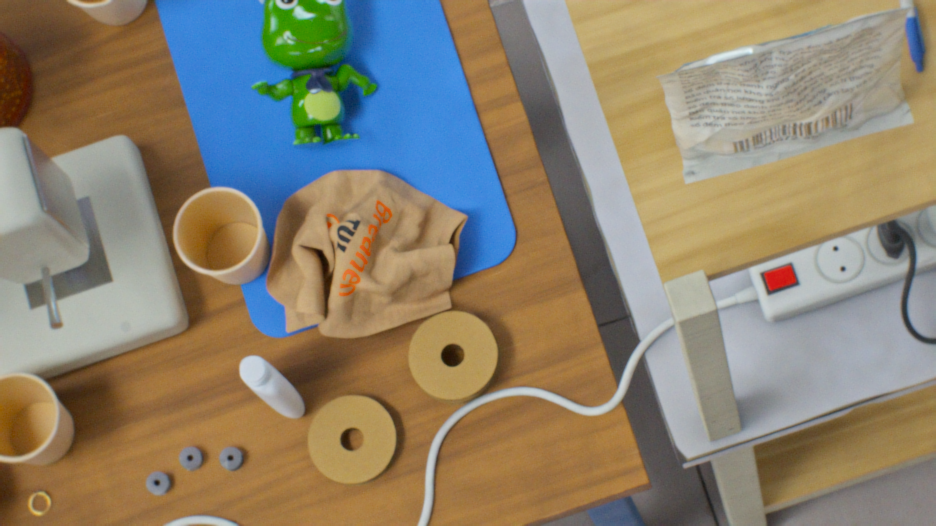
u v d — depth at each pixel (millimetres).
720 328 1932
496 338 2447
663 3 1954
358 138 2475
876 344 2361
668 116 1934
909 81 1917
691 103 1789
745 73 1728
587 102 2445
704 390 2128
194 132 2530
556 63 2458
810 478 2963
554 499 2406
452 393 2411
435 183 2483
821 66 1766
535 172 2478
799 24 1937
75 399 2485
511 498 2412
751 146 1894
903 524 3115
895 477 3129
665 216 1917
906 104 1913
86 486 2465
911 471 3128
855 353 2361
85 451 2472
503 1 3326
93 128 2544
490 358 2414
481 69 2508
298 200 2487
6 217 2215
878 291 2371
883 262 2340
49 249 2292
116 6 2500
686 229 1913
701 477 3159
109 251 2460
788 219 1905
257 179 2506
